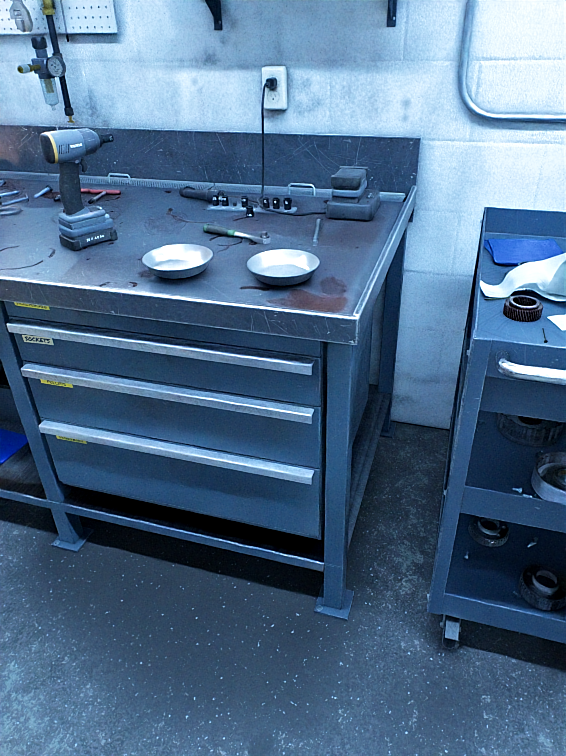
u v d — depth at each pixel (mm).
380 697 1382
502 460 1354
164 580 1677
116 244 1450
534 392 1077
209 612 1586
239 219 1585
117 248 1427
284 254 1283
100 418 1452
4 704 1394
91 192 1826
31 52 1931
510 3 1489
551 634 1333
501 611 1343
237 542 1553
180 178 1980
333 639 1509
